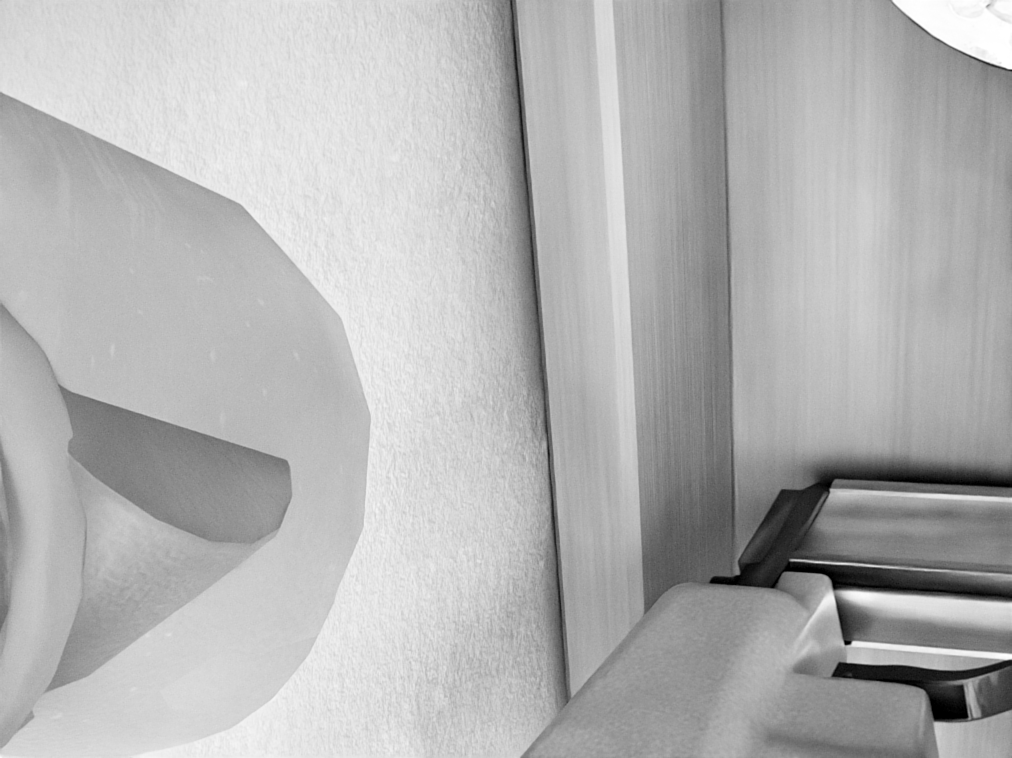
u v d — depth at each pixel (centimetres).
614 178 49.3
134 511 7.3
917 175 51.4
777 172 53.8
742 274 56.3
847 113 51.5
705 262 54.7
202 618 8.4
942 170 50.9
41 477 7.0
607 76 47.7
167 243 8.2
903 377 55.2
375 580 50.7
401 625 52.4
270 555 8.6
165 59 38.8
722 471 59.6
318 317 9.0
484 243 50.9
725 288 56.3
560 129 49.1
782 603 51.6
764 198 54.5
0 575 6.2
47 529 7.0
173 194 8.6
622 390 52.9
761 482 60.2
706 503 59.2
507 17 49.0
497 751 59.2
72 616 7.3
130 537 7.4
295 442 8.6
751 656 49.9
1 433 6.9
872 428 56.8
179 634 8.4
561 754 48.5
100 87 37.5
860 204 52.9
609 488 55.0
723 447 59.2
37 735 8.5
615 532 55.8
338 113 44.1
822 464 58.5
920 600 52.2
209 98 40.3
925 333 54.0
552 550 58.7
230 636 8.6
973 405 54.4
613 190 49.5
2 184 7.5
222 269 8.5
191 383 8.0
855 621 53.6
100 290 7.6
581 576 57.6
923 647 53.6
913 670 50.1
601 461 54.6
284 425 8.5
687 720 48.2
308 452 8.7
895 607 52.7
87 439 7.3
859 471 57.9
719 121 53.2
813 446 58.4
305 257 44.5
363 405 9.2
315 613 9.1
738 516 61.5
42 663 7.2
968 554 52.2
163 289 8.0
